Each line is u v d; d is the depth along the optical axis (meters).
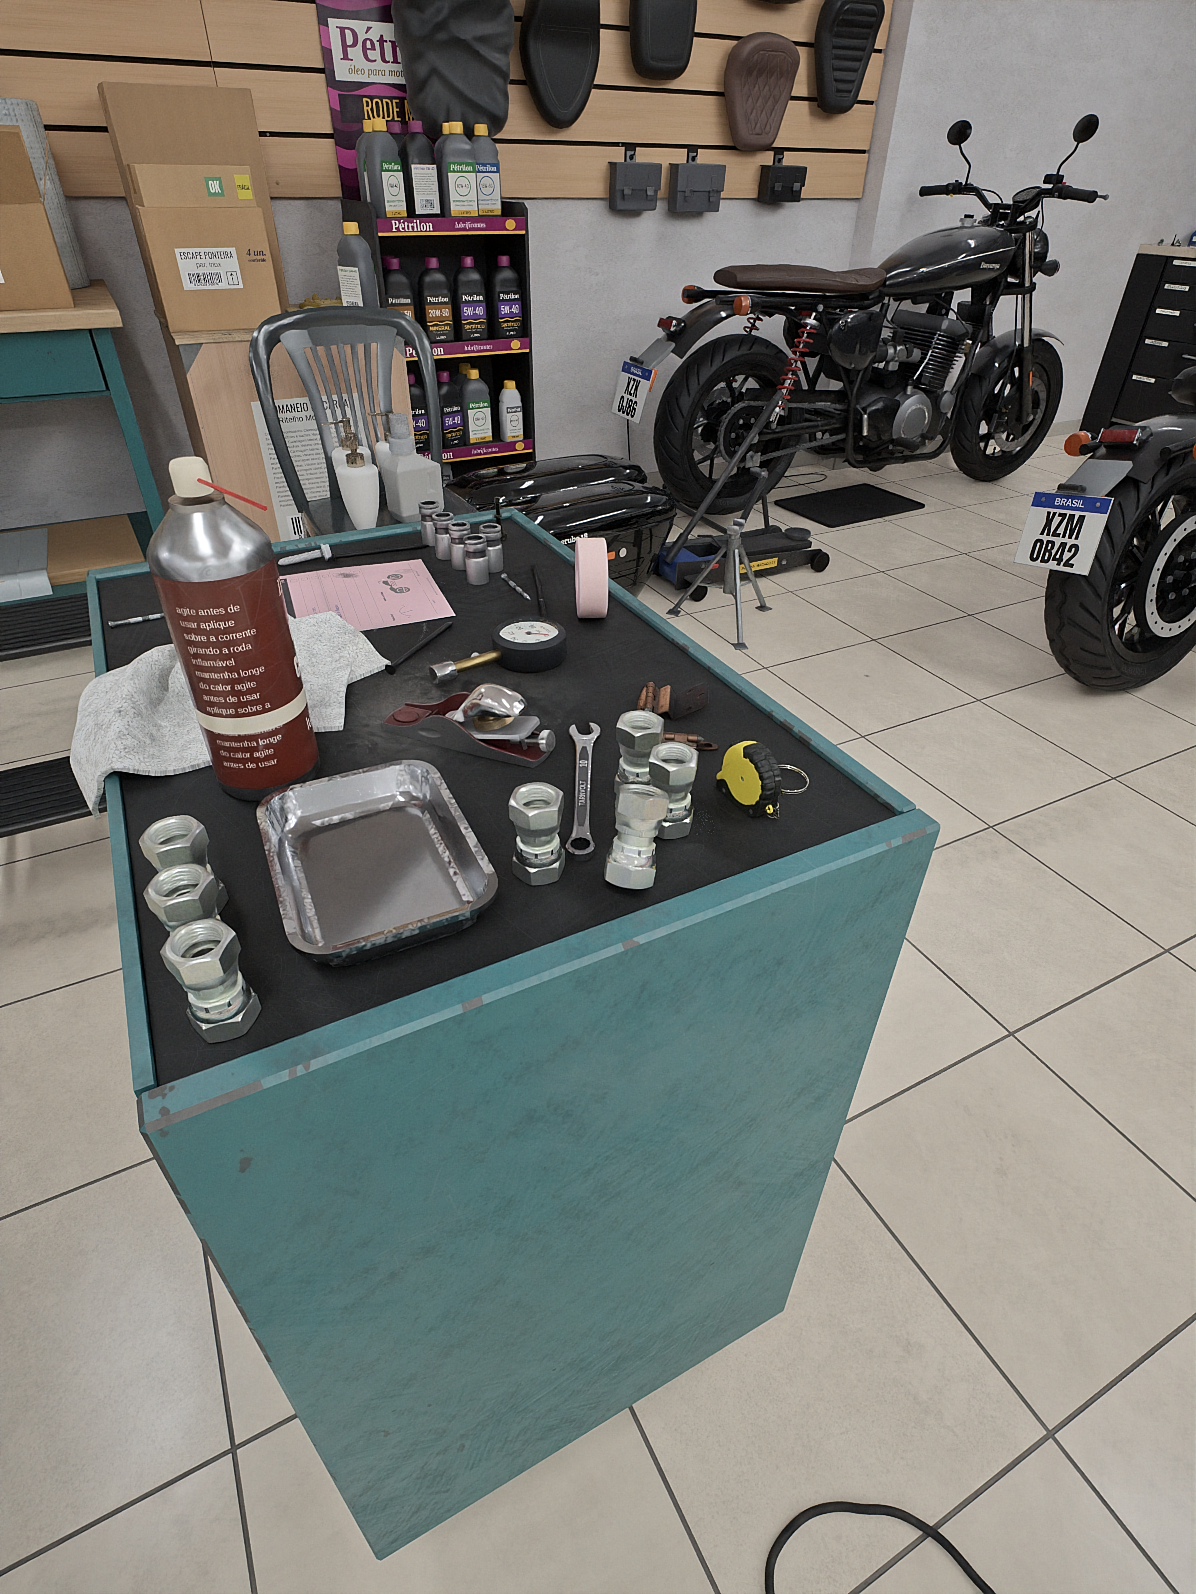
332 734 0.602
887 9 3.125
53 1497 0.893
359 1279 0.487
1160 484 1.978
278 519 2.486
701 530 3.334
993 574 3.003
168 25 2.284
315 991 0.414
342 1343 0.517
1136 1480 0.917
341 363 2.156
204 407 2.250
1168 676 2.402
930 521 3.456
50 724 2.123
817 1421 0.956
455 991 0.409
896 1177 1.191
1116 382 4.449
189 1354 1.002
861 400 3.269
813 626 2.639
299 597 0.789
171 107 2.184
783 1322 1.038
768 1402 0.971
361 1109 0.406
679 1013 0.494
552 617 0.764
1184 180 4.095
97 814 0.605
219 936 0.379
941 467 4.099
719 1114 0.591
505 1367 0.654
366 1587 0.840
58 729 2.104
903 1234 1.127
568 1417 0.784
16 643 1.474
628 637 0.734
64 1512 0.884
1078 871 1.721
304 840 0.504
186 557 0.442
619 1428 0.949
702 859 0.498
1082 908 1.634
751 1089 0.593
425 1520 0.754
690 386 2.912
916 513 3.535
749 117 3.030
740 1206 0.702
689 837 0.514
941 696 2.294
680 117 2.995
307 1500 0.894
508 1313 0.604
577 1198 0.559
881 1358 1.008
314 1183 0.420
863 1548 0.868
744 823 0.526
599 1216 0.589
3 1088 1.287
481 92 2.571
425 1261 0.511
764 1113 0.625
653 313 3.352
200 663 0.477
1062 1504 0.899
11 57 2.184
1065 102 3.567
